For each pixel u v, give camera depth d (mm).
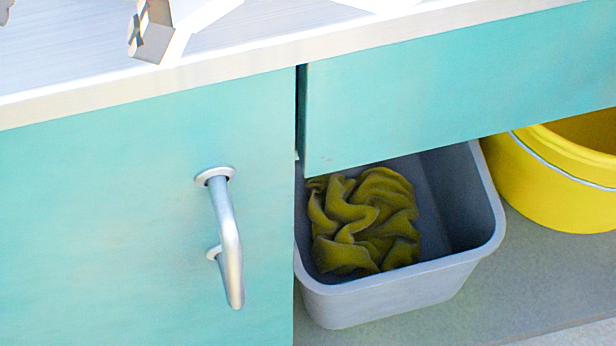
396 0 429
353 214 1400
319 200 1427
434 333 1385
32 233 810
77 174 756
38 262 851
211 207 844
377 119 792
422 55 734
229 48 656
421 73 753
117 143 735
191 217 850
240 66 669
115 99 666
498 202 1261
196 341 1069
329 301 1271
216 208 789
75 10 663
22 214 784
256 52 661
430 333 1385
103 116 704
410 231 1399
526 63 776
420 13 668
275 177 828
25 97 645
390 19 666
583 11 737
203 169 792
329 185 1420
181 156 769
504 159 1348
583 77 813
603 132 1473
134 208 816
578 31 757
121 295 939
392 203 1425
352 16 663
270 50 662
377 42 683
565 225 1406
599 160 1186
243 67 671
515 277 1411
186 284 952
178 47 438
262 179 826
